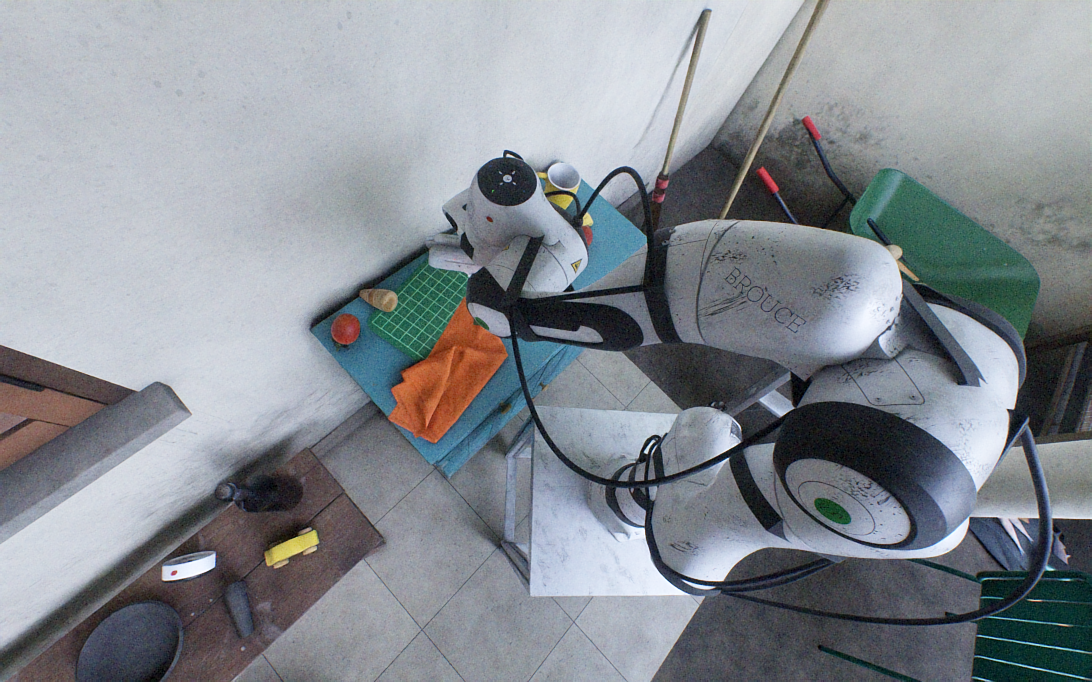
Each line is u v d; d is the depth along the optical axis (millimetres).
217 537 1066
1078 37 1430
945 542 301
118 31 380
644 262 351
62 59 368
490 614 1490
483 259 589
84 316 547
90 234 483
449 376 900
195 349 730
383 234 880
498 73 780
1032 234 1827
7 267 448
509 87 831
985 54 1599
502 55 753
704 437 562
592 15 857
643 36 1067
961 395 242
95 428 675
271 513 1105
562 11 784
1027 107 1609
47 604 971
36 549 806
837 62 1924
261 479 954
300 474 1151
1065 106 1543
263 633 1012
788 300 269
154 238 539
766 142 2366
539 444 900
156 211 517
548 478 877
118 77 403
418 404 867
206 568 984
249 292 725
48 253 466
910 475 220
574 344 423
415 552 1521
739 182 1722
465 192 609
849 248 259
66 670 929
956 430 232
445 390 888
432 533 1553
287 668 1340
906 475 220
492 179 457
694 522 491
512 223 482
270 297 771
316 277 824
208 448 987
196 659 974
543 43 810
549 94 950
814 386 298
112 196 471
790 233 285
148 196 498
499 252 513
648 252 336
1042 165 1677
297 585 1058
